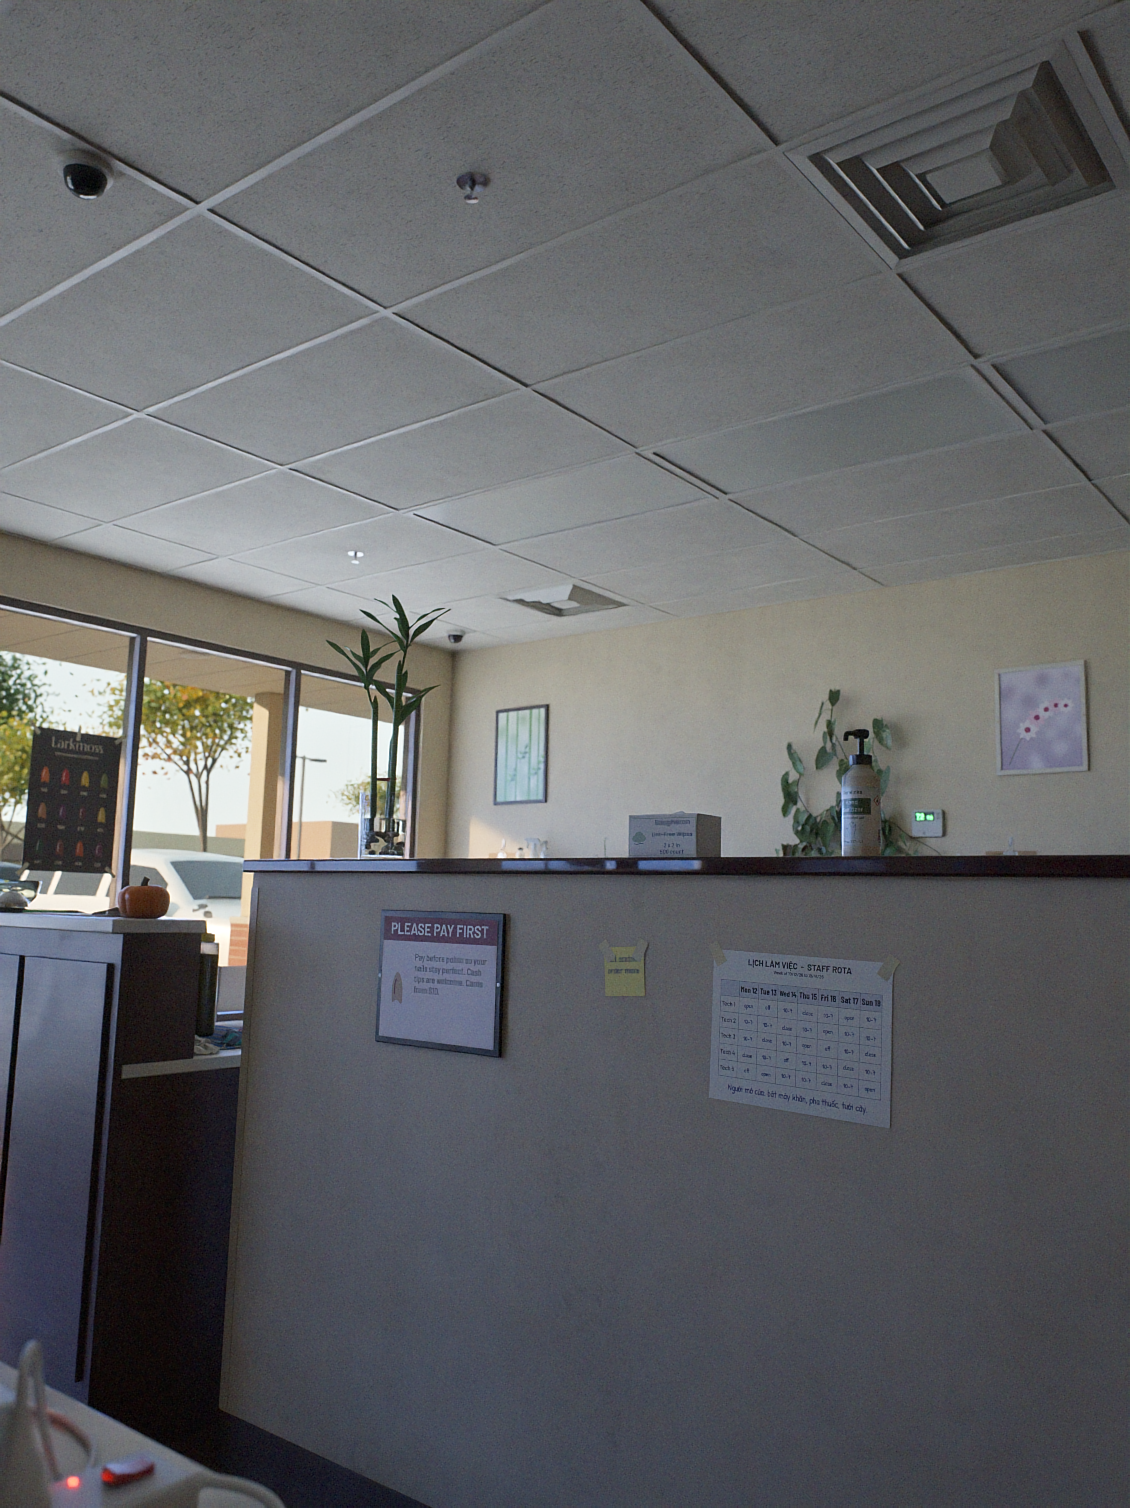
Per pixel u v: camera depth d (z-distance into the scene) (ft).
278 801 22.142
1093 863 4.727
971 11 7.125
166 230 9.689
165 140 8.561
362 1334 6.968
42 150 8.708
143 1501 1.986
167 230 9.688
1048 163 8.502
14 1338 8.025
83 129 8.471
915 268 9.973
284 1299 7.415
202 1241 8.195
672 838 6.136
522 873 6.560
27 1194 8.140
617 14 7.239
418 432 13.731
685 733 21.643
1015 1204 4.816
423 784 24.641
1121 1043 4.645
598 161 8.654
